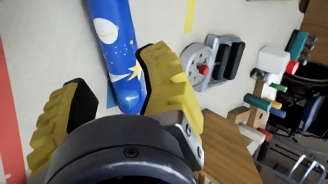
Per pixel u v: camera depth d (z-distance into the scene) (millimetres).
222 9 477
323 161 3540
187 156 98
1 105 263
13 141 287
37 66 273
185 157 98
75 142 82
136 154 73
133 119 88
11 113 273
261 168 4202
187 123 95
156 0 354
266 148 4043
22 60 260
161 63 133
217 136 500
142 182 72
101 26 271
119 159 71
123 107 349
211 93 576
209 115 557
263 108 693
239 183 409
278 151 3766
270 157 4043
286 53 647
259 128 838
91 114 154
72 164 74
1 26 238
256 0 527
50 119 133
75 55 298
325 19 2697
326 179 3585
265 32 654
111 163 71
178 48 428
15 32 247
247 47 615
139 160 72
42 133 123
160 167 74
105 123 85
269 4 608
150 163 73
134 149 75
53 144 112
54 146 111
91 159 73
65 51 288
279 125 3073
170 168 75
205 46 442
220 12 476
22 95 274
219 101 621
